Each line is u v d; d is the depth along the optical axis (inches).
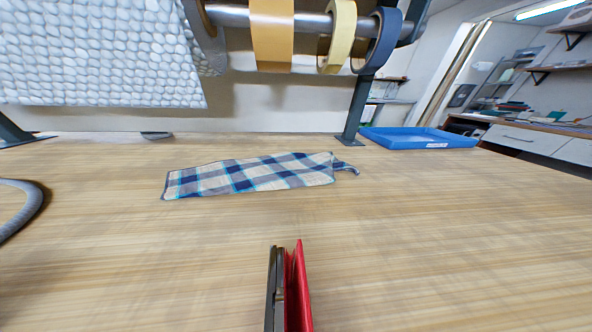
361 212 7.67
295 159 12.51
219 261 5.32
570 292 4.82
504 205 8.52
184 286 4.63
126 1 5.39
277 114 15.94
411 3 8.79
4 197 7.80
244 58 12.70
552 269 5.44
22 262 5.08
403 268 5.31
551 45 51.40
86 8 5.45
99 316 3.98
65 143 14.64
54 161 11.37
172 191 8.37
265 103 15.12
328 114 16.52
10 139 14.01
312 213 7.50
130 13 5.64
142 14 5.49
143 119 14.86
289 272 3.82
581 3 41.90
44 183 8.95
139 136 17.24
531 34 101.06
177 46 6.11
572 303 4.56
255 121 16.16
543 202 8.87
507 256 5.83
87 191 8.43
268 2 6.73
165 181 9.53
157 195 8.32
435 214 7.71
